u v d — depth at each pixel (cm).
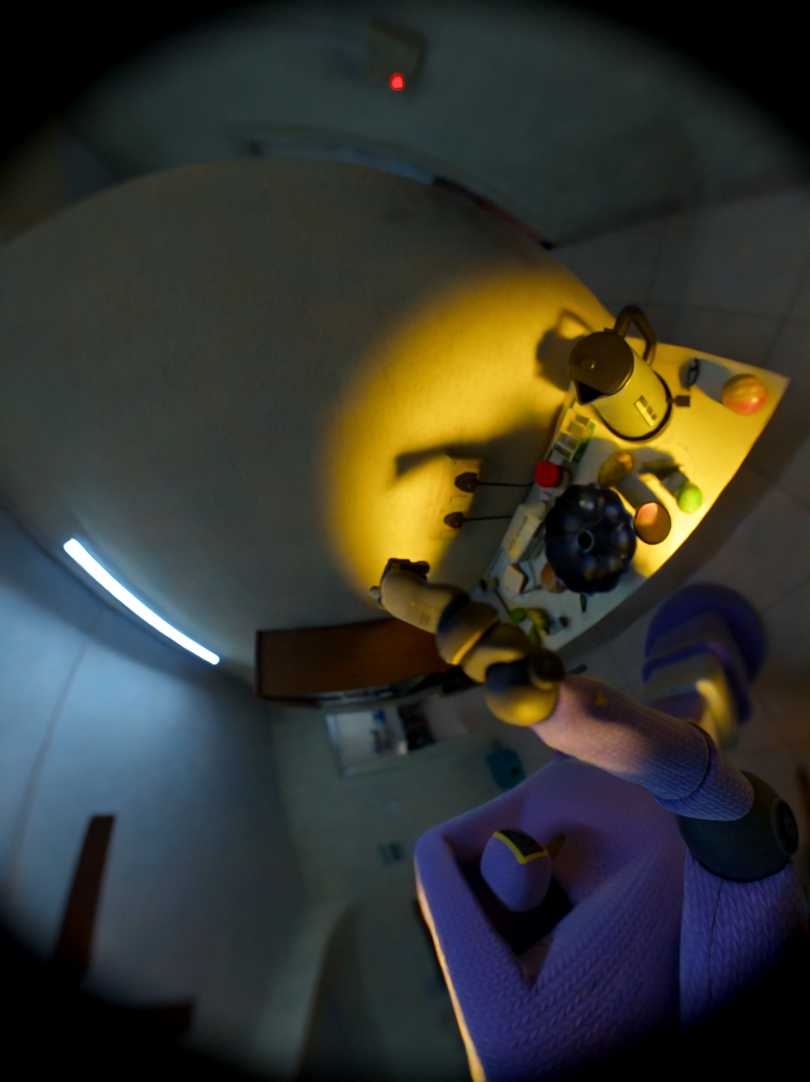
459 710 286.3
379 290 18.9
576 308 21.6
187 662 80.6
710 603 25.8
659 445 20.4
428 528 61.8
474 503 60.1
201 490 31.9
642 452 24.6
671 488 19.8
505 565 75.0
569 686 9.6
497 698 11.7
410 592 19.0
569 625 47.4
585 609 42.6
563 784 15.7
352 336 24.2
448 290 20.4
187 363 15.2
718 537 28.0
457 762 158.6
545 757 104.6
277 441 33.1
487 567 89.2
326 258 12.4
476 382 35.4
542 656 12.0
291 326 19.5
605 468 31.8
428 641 87.3
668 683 22.6
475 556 79.8
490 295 21.3
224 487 34.2
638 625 66.2
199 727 62.2
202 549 41.3
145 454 19.9
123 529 24.5
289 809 82.4
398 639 86.3
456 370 32.9
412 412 37.7
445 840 11.9
